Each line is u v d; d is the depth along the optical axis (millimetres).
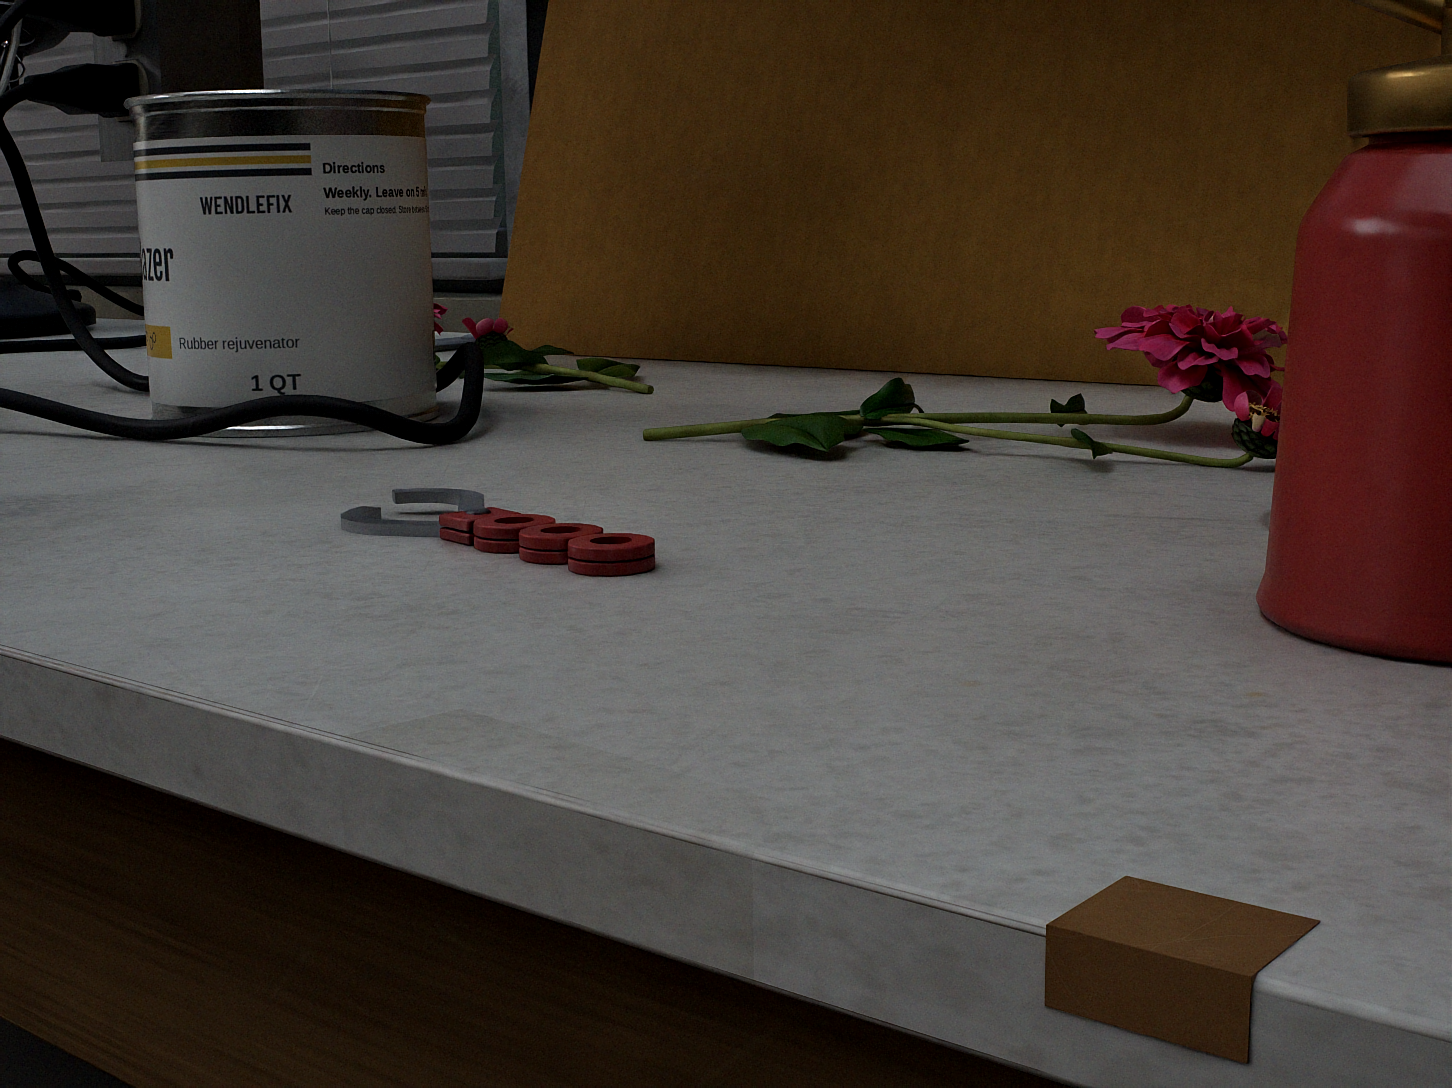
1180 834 230
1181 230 778
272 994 355
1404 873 215
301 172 644
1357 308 314
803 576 395
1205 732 274
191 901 368
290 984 350
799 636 340
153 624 360
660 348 954
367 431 669
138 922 383
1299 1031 185
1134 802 243
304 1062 351
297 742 286
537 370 835
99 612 371
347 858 332
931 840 230
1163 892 210
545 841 253
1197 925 201
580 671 317
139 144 662
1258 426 524
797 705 293
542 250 1016
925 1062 254
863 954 220
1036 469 544
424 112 692
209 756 302
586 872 248
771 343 909
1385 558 313
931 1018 215
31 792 404
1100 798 245
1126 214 795
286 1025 353
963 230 846
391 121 664
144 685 314
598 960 294
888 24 886
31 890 411
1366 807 239
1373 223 311
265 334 651
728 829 236
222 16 896
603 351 979
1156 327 597
